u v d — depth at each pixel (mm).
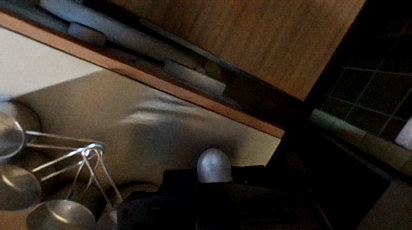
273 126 275
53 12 415
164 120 246
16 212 250
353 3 314
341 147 1207
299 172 1209
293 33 312
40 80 209
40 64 205
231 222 130
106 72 218
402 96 871
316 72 339
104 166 199
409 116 819
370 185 1475
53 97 216
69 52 206
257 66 319
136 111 236
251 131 271
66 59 207
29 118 206
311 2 302
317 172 1330
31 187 241
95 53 210
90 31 290
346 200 1304
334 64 1252
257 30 302
